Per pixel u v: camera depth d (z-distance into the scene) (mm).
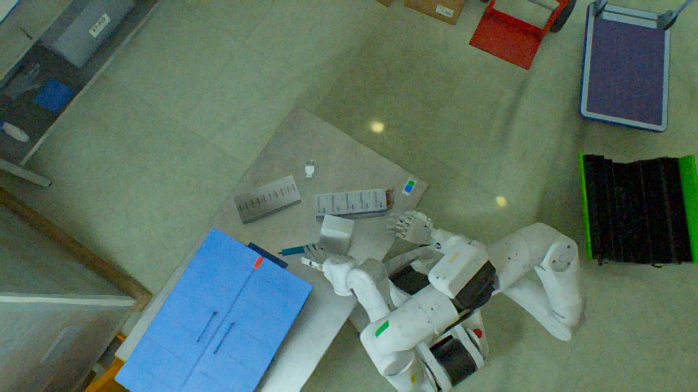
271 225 1640
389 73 2646
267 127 2565
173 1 2764
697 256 2169
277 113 2585
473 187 2480
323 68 2653
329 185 1676
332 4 2757
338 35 2706
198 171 2503
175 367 1274
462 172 2501
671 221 2264
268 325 1301
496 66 2657
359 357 2269
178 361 1278
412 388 1137
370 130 2560
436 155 2524
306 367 1524
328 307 1571
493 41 2689
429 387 1882
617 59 2499
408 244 2405
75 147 2537
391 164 1696
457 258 1000
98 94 2615
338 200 1584
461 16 2737
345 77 2639
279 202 1601
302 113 1745
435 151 2530
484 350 1917
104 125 2569
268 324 1302
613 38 2530
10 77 2411
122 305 2069
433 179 2491
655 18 2564
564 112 2587
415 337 1013
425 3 2648
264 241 1626
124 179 2492
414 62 2663
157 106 2596
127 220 2437
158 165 2511
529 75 2643
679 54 2677
